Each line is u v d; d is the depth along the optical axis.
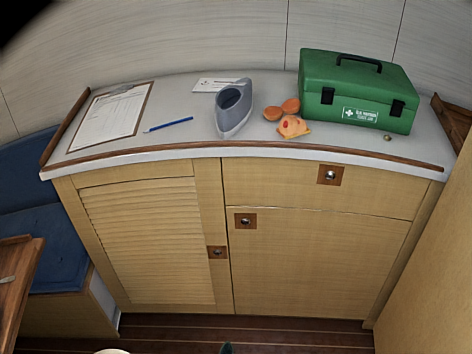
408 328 1.126
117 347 1.560
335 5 0.713
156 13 0.720
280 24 0.794
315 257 1.192
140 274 1.285
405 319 1.154
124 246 1.145
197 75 0.935
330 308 1.480
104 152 0.764
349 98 0.758
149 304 1.474
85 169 0.794
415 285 1.064
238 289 1.376
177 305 1.483
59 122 1.032
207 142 0.767
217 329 1.604
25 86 0.822
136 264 1.236
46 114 0.977
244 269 1.263
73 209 0.949
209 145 0.773
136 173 0.859
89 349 1.551
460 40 0.716
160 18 0.740
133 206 0.975
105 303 1.460
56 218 1.253
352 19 0.752
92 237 1.078
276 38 0.843
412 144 0.826
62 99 0.940
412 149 0.817
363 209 0.979
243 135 0.799
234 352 1.568
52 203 1.297
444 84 0.900
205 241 1.129
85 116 0.862
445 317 0.861
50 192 1.263
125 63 0.874
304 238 1.110
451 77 0.865
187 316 1.623
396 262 1.185
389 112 0.778
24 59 0.712
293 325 1.622
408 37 0.770
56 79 0.850
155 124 0.824
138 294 1.413
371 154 0.776
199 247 1.157
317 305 1.463
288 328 1.616
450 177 0.775
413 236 1.058
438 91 0.934
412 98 0.724
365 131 0.830
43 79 0.828
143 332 1.590
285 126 0.770
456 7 0.604
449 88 0.909
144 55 0.860
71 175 0.827
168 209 0.998
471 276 0.719
